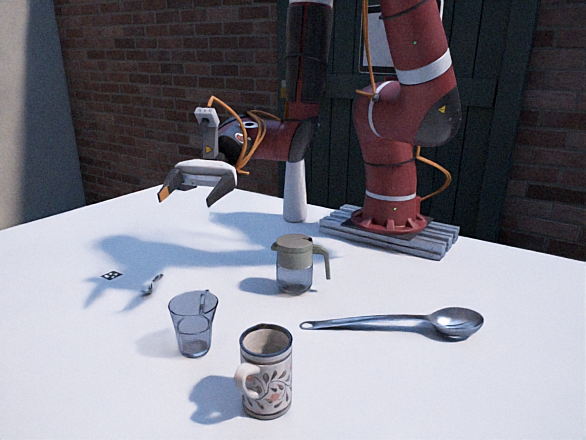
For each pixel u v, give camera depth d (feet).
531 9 5.497
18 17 10.520
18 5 10.473
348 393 2.260
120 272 3.490
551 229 6.263
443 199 6.879
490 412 2.150
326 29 2.926
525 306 3.059
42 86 11.256
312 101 3.010
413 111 3.050
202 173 2.783
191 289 3.246
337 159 7.719
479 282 3.376
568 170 5.958
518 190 6.360
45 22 11.027
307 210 4.909
